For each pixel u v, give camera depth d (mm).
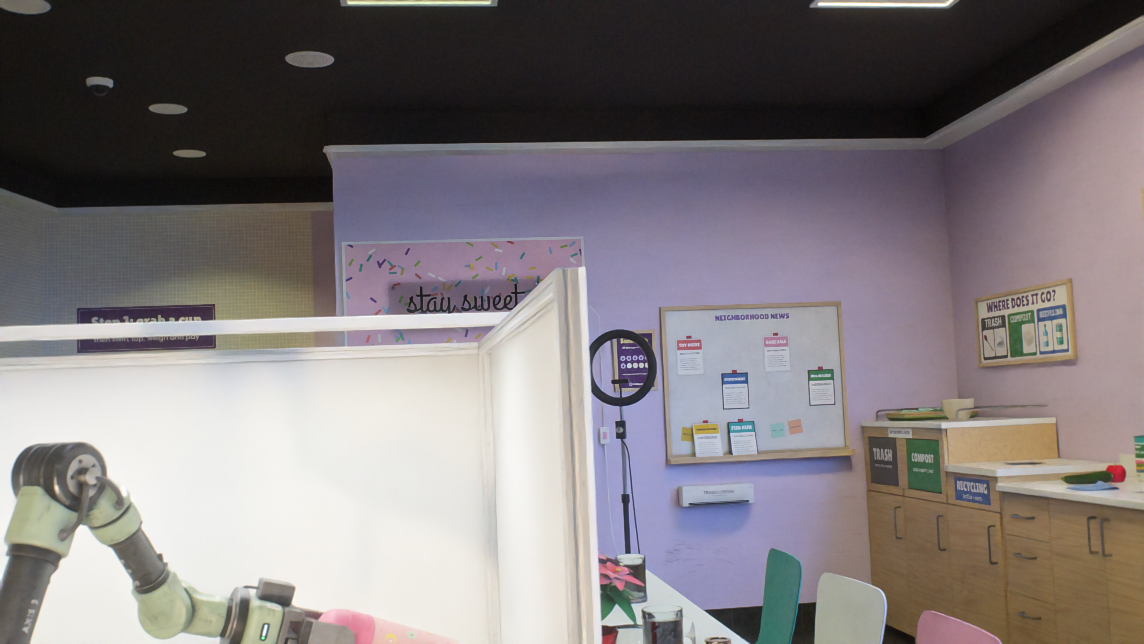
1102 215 5023
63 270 7472
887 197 6518
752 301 6374
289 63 5127
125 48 4818
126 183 7389
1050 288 5446
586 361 948
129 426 1844
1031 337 5636
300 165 7202
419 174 6201
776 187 6442
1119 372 4936
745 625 6223
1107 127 4961
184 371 1864
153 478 1844
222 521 1855
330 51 4985
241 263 7616
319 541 1875
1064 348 5342
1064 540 4346
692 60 5343
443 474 1913
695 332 6307
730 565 6246
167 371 1860
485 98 5845
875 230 6494
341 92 5623
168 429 1853
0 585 991
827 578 3220
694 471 6261
